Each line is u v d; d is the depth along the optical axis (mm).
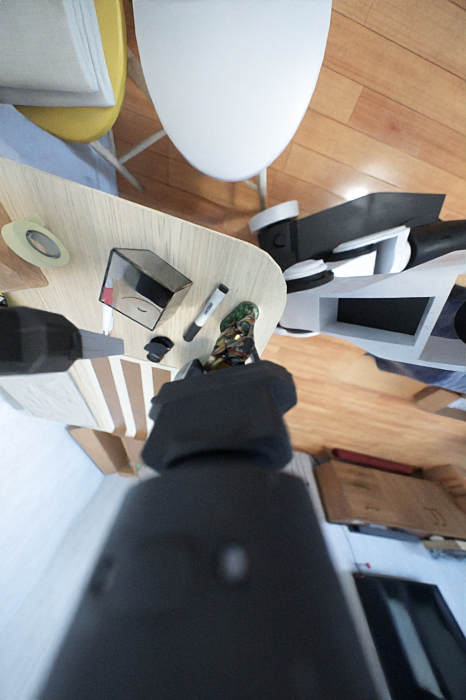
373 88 504
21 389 486
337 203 671
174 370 381
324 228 604
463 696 1060
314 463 2194
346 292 269
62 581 1048
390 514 1550
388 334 281
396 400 1398
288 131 316
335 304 346
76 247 235
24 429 660
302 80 281
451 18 432
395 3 427
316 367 1243
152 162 645
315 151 592
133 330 320
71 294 282
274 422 79
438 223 483
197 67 282
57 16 239
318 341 1096
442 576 1599
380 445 1918
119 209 203
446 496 1880
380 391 1346
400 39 455
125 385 434
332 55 478
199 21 257
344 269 485
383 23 443
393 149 574
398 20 439
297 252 648
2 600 821
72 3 240
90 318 310
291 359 1215
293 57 269
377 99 516
